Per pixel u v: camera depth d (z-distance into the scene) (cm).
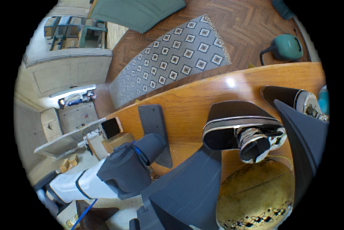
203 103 13.3
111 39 140.9
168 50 89.8
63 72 73.4
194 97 13.8
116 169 8.3
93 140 57.8
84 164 53.1
